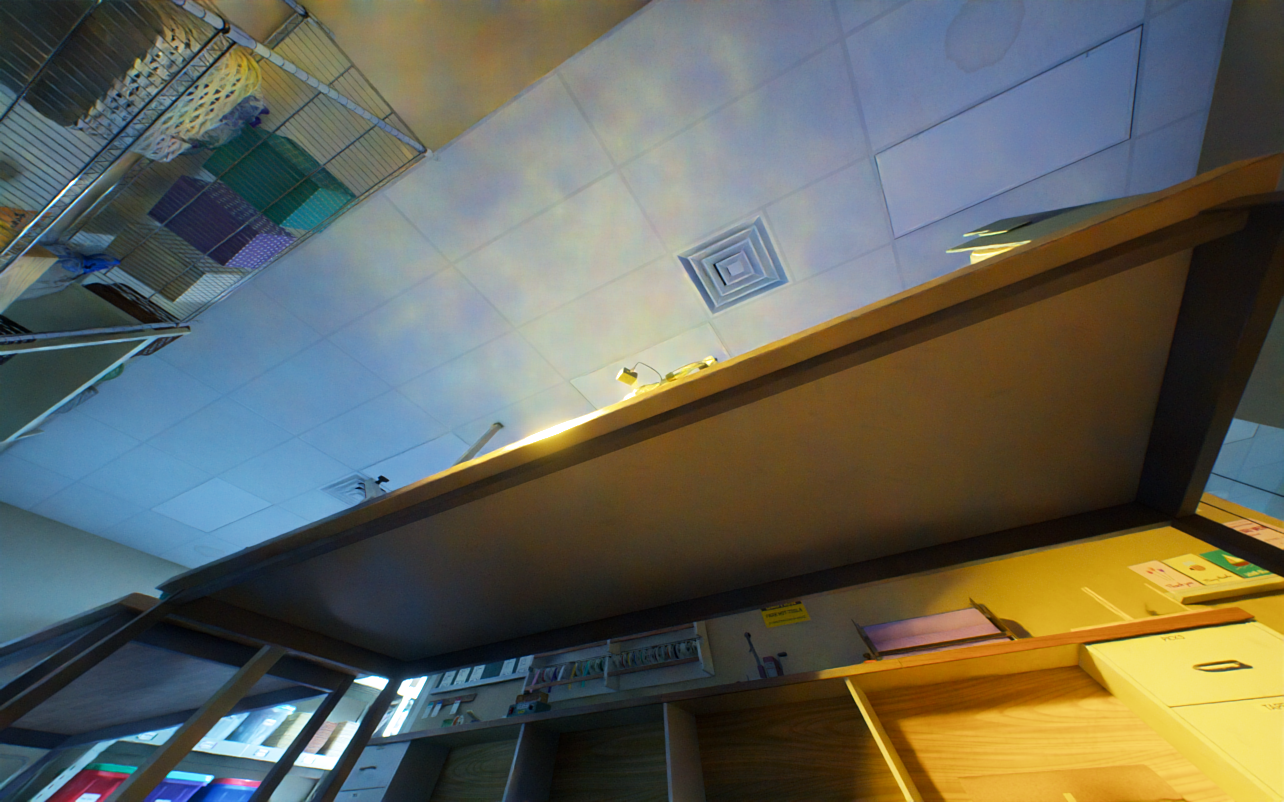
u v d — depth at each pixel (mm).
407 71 1186
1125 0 1392
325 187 1140
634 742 1622
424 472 2985
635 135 1636
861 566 802
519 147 1661
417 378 2422
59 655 828
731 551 786
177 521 3365
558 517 707
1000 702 1251
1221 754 861
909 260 1977
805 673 1356
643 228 1872
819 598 1852
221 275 1331
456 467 652
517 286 2051
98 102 614
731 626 1919
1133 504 682
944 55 1482
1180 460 565
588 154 1679
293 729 3390
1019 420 563
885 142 1657
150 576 3617
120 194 1136
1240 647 991
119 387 2451
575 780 1588
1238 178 368
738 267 1961
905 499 680
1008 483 654
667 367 2384
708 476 637
